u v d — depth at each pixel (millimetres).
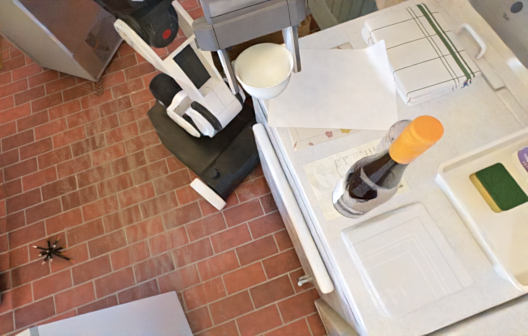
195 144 1466
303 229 734
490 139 594
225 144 1454
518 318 489
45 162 1688
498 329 486
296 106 651
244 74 363
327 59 686
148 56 812
